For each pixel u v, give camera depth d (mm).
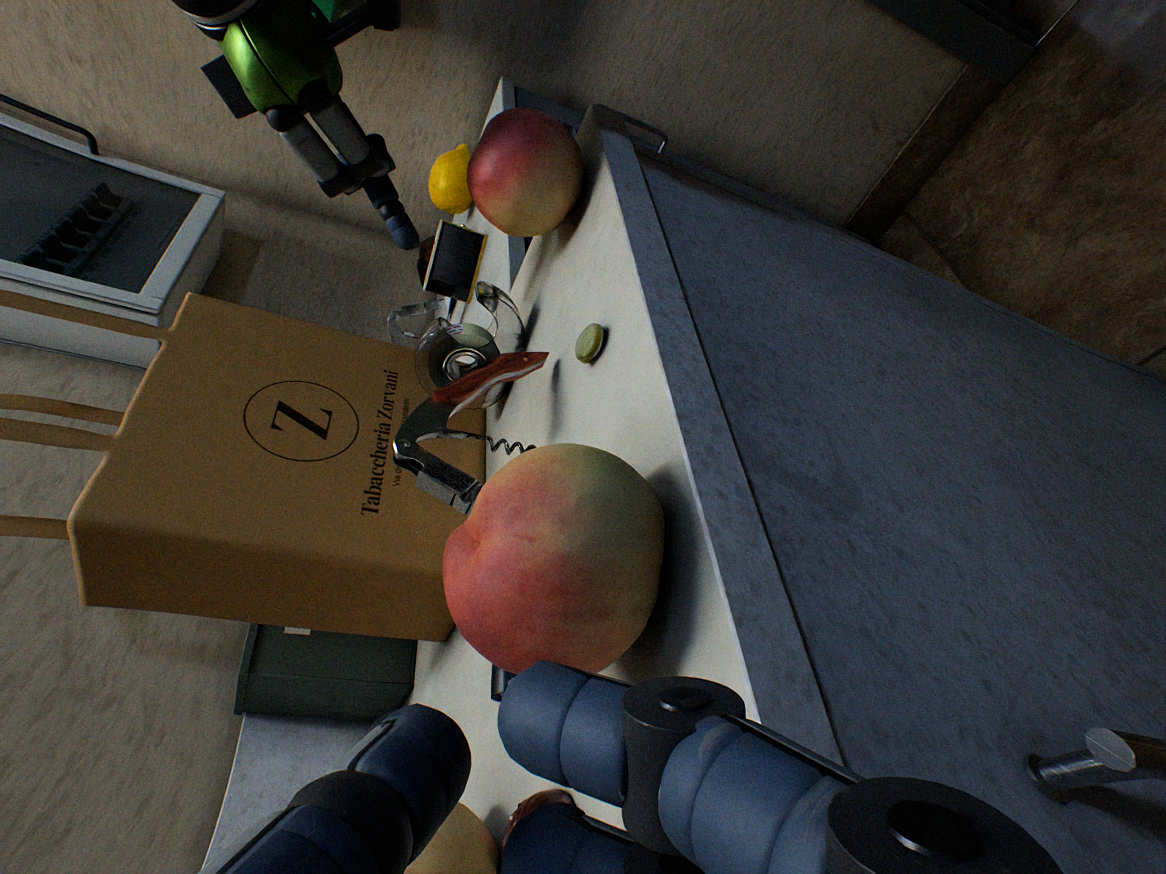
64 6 975
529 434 442
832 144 1236
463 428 553
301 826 75
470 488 332
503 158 409
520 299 549
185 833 562
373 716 650
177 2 354
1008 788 225
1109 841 231
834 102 1176
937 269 1237
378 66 1049
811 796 64
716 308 375
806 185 1294
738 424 304
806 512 281
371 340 574
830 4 1054
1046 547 357
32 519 462
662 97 1139
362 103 1088
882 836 56
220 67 389
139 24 982
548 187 418
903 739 219
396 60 1046
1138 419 611
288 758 610
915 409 400
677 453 254
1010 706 255
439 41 1033
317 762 619
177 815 567
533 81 1096
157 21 979
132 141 1088
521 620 205
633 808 82
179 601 446
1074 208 1011
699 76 1120
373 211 1232
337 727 647
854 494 307
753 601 212
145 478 406
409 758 94
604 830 95
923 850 54
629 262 342
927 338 497
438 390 360
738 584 215
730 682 196
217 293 984
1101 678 295
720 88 1138
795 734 185
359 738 650
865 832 57
